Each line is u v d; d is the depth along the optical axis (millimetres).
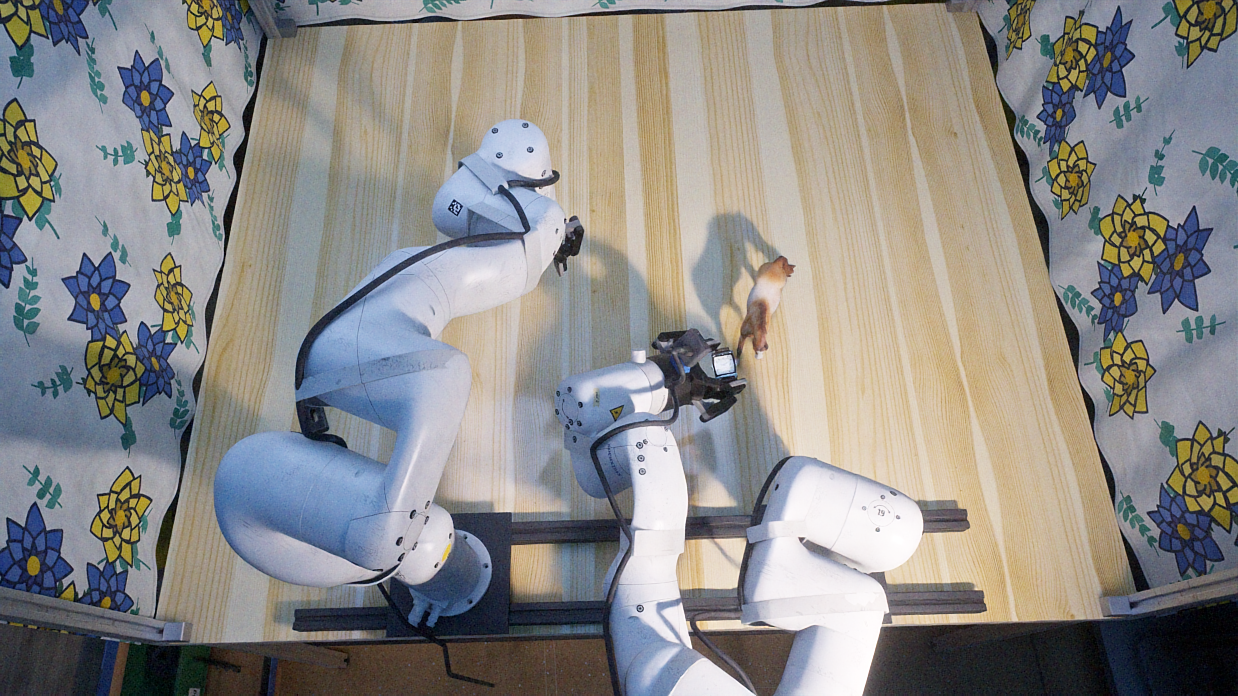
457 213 857
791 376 1376
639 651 863
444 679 1950
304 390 669
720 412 1099
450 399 671
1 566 945
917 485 1295
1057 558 1244
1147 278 1203
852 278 1449
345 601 1246
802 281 1449
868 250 1471
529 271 817
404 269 738
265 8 1643
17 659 1229
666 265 1470
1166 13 1134
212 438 1359
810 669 871
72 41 1111
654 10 2076
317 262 1492
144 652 1791
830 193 1523
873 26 1687
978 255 1461
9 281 977
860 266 1458
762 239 1487
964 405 1347
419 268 744
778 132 1583
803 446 1326
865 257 1466
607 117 1609
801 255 1471
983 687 1912
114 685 1218
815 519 940
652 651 812
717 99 1620
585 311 1437
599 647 1970
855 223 1495
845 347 1395
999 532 1262
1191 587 1059
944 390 1359
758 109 1607
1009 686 1911
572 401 969
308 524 657
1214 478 1056
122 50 1233
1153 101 1175
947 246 1470
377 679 1954
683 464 1319
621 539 897
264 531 693
